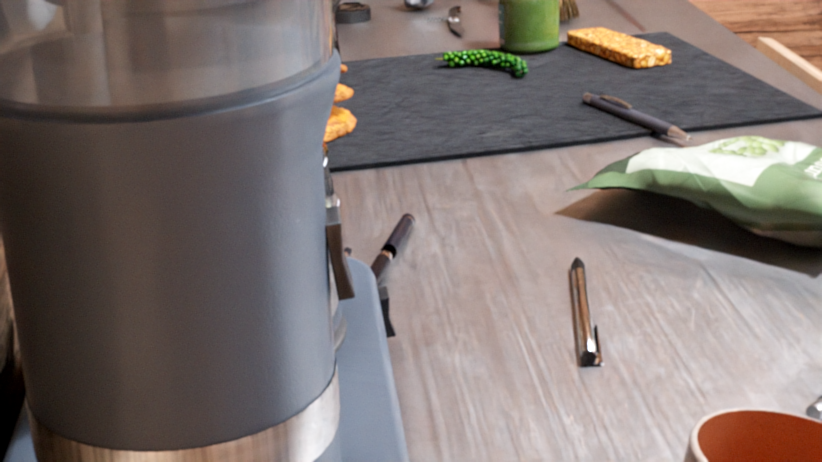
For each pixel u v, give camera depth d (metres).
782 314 0.762
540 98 1.170
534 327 0.756
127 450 0.438
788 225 0.823
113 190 0.401
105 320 0.421
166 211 0.407
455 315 0.774
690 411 0.663
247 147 0.406
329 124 1.082
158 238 0.410
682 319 0.760
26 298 0.437
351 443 0.556
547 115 1.122
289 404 0.453
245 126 0.401
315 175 0.447
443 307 0.785
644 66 1.249
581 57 1.298
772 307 0.771
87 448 0.442
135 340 0.422
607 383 0.692
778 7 2.265
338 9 1.513
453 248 0.869
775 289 0.794
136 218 0.407
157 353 0.424
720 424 0.490
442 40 1.412
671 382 0.691
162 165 0.397
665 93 1.173
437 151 1.042
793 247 0.852
